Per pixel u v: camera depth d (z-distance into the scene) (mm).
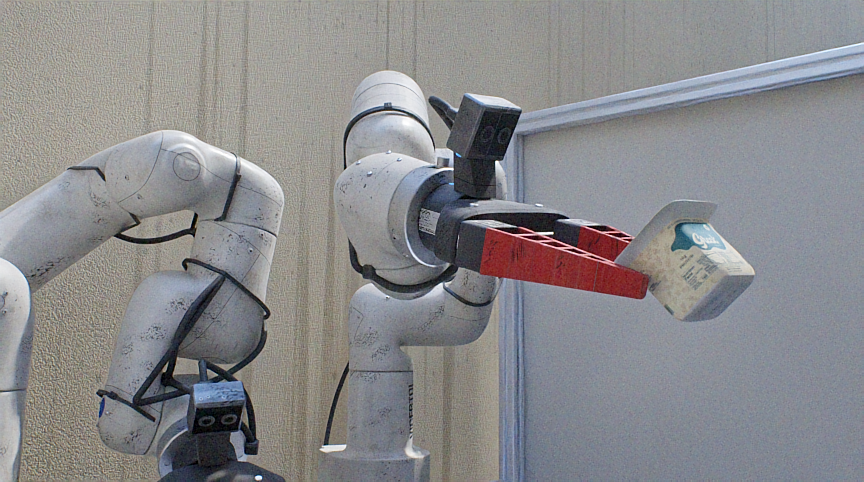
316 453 1170
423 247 622
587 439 1262
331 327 1205
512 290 1343
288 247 1157
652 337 1208
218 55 1095
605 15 1860
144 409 756
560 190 1336
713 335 1150
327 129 1226
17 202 827
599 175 1291
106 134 975
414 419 1320
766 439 1092
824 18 2999
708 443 1141
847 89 1069
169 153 774
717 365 1142
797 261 1087
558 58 1707
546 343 1326
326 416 1187
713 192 1169
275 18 1170
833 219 1064
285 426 1133
